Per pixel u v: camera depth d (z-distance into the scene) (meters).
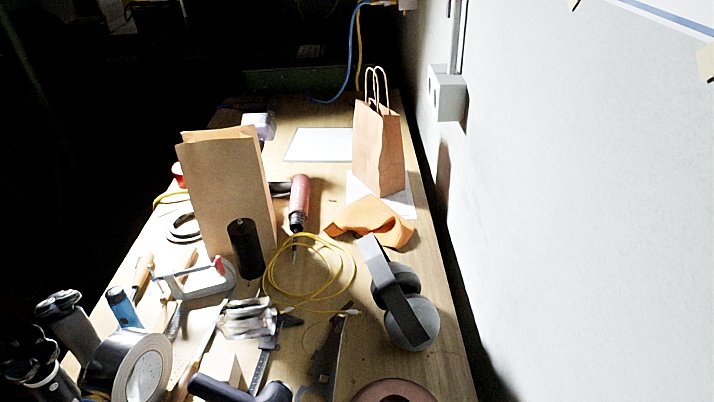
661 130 0.282
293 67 1.786
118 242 2.350
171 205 1.111
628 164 0.320
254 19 6.298
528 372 0.543
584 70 0.376
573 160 0.403
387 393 0.616
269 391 0.622
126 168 2.757
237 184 0.853
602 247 0.360
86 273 2.160
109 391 0.567
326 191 1.128
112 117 2.692
